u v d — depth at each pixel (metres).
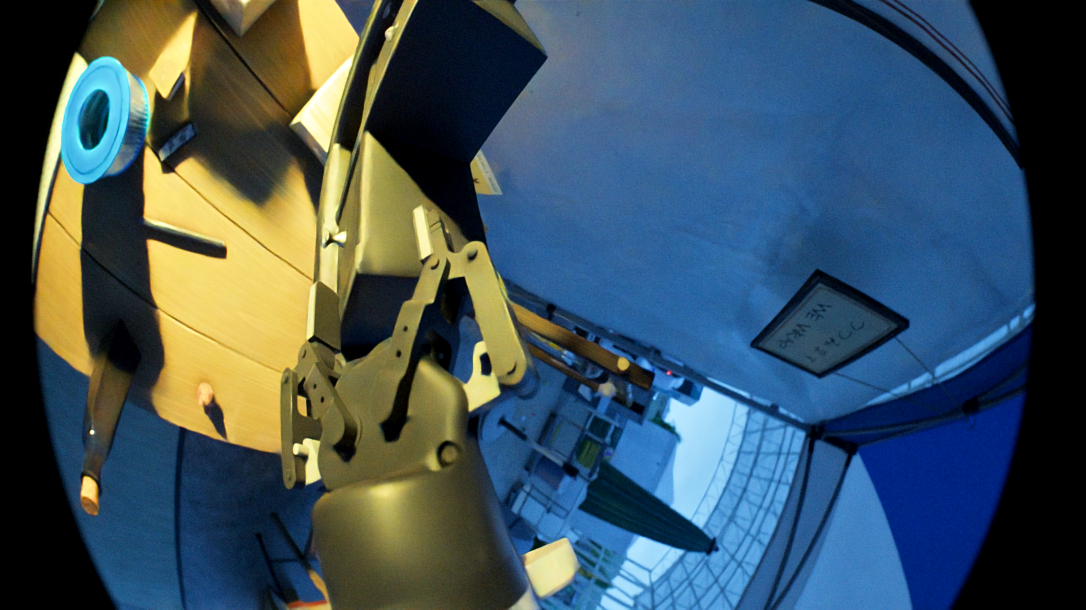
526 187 0.717
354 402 0.104
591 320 1.275
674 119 0.331
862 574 0.301
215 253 0.232
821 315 0.319
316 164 0.333
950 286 0.121
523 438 2.417
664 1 0.213
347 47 0.303
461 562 0.063
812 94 0.181
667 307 0.844
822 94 0.173
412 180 0.169
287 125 0.276
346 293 0.139
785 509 0.716
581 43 0.309
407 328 0.109
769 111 0.235
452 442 0.092
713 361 0.927
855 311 0.258
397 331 0.107
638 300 0.928
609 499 1.841
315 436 0.117
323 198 0.220
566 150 0.513
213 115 0.180
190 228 0.192
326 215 0.212
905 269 0.202
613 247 0.731
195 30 0.109
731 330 0.690
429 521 0.066
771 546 0.678
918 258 0.170
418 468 0.078
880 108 0.130
